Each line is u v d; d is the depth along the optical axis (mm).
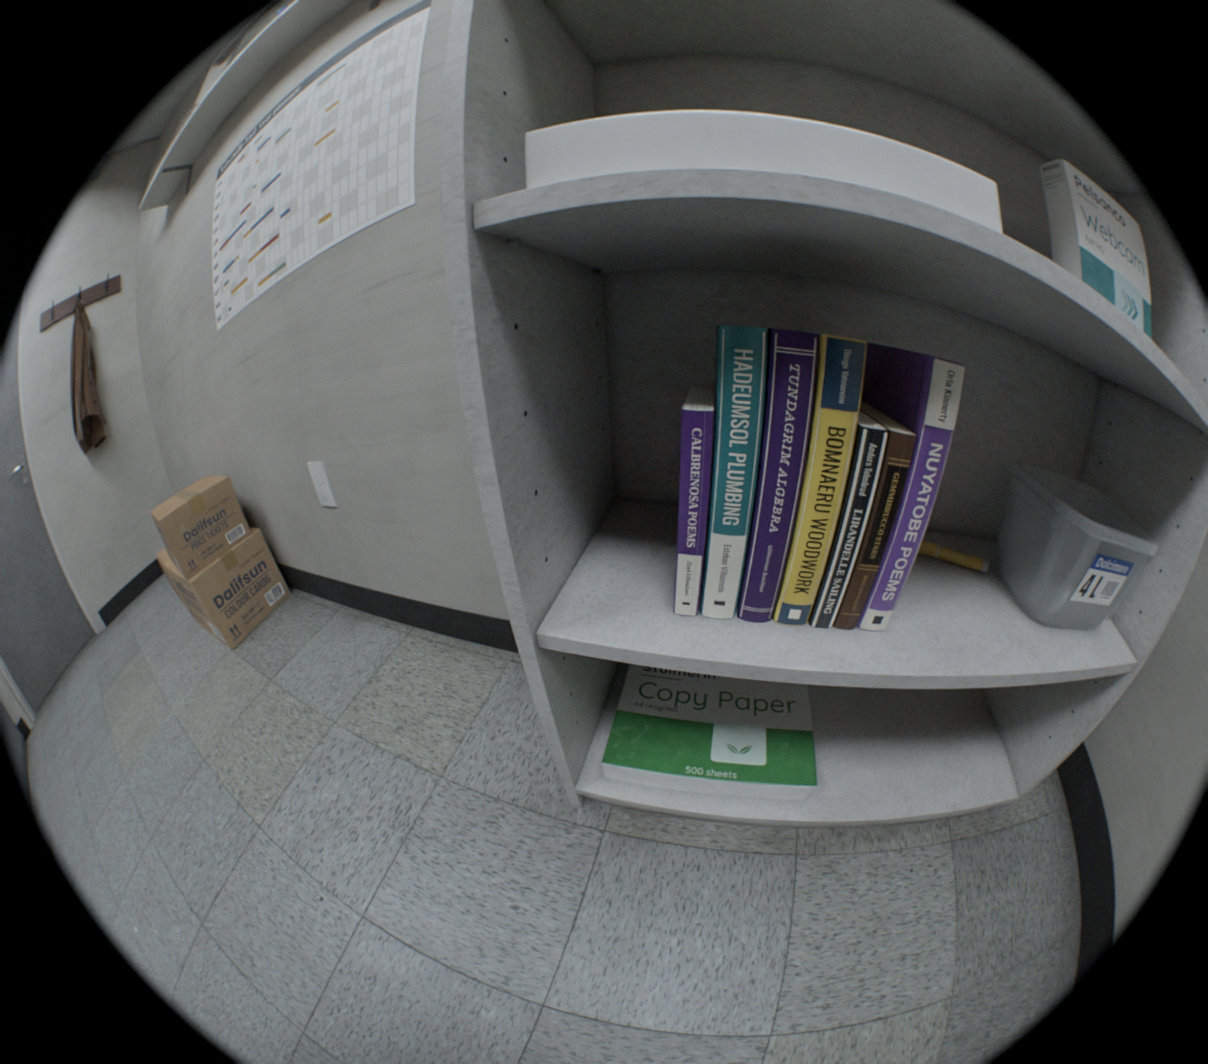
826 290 338
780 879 399
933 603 316
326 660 800
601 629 327
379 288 478
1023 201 151
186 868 230
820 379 215
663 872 437
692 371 434
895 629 295
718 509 278
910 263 176
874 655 274
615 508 523
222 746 520
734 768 454
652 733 514
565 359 327
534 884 422
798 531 273
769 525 273
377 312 502
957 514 415
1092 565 186
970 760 406
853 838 427
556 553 360
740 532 283
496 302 209
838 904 339
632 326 422
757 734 495
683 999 258
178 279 514
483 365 211
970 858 311
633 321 419
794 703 533
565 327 316
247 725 590
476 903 386
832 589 286
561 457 347
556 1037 206
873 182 118
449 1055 148
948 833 371
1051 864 194
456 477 636
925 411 201
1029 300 129
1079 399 250
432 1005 222
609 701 625
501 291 212
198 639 805
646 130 133
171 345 670
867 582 275
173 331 634
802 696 542
